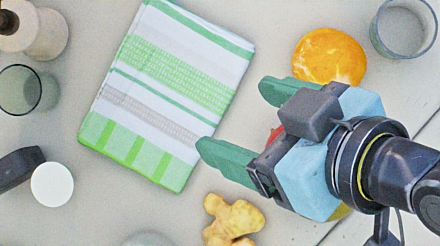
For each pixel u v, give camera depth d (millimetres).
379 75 953
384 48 872
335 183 466
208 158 533
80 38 880
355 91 509
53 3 873
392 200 447
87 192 878
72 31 878
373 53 952
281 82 562
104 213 882
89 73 881
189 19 879
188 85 890
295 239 928
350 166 447
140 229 890
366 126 459
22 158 788
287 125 481
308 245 931
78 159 877
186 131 887
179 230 900
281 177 465
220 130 912
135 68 877
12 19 721
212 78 898
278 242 924
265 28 926
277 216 924
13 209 858
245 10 921
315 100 477
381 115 509
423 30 952
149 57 880
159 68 883
